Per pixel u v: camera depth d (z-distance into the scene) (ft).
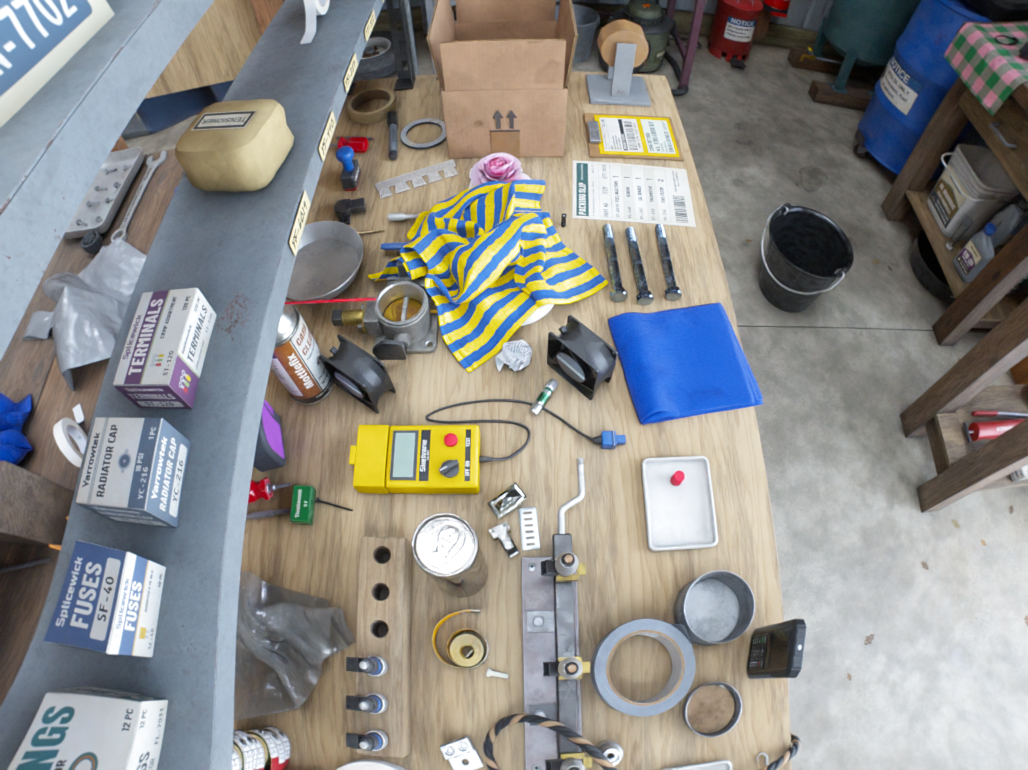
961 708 4.156
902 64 5.999
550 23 3.168
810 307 6.270
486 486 2.319
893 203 6.813
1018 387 5.060
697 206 3.044
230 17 2.784
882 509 5.141
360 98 3.443
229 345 1.472
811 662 4.476
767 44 9.113
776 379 5.829
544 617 2.023
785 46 9.093
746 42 8.315
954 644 4.433
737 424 2.448
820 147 7.690
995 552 4.847
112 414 1.367
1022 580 4.694
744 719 1.868
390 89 3.556
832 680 4.376
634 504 2.287
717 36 8.419
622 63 3.223
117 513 1.149
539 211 2.921
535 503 2.288
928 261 6.578
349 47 2.175
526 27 3.193
